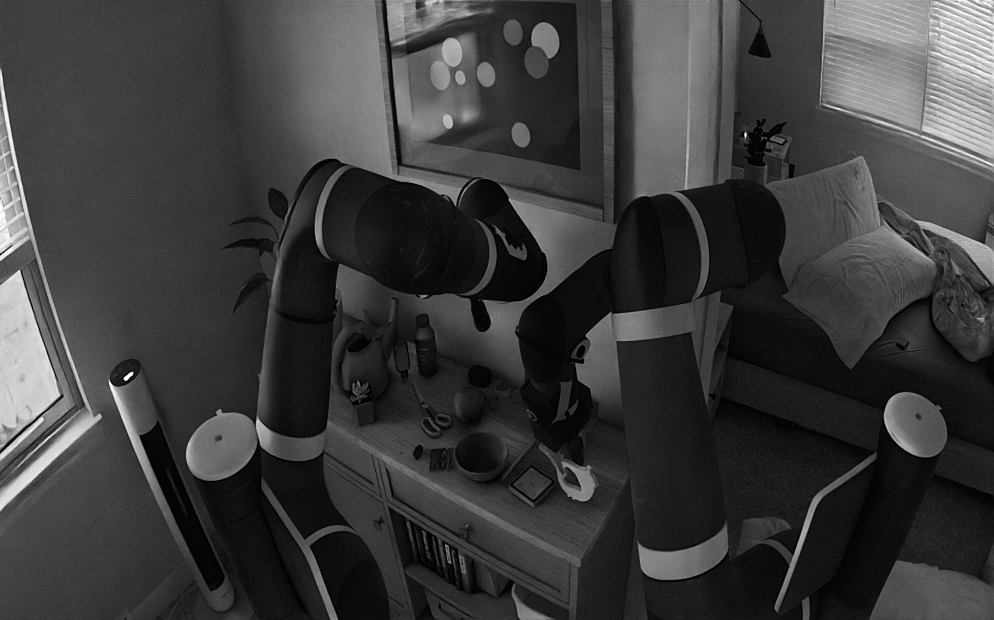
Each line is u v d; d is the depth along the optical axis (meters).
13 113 1.175
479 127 1.334
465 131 1.361
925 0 3.124
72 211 1.444
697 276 0.607
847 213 2.568
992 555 1.627
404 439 1.472
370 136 1.564
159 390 1.867
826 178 2.567
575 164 1.233
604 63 1.087
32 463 1.455
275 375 0.768
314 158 1.739
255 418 2.291
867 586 0.550
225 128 1.892
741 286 2.537
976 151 3.290
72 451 1.555
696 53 0.983
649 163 1.150
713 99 1.007
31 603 1.421
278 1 1.557
